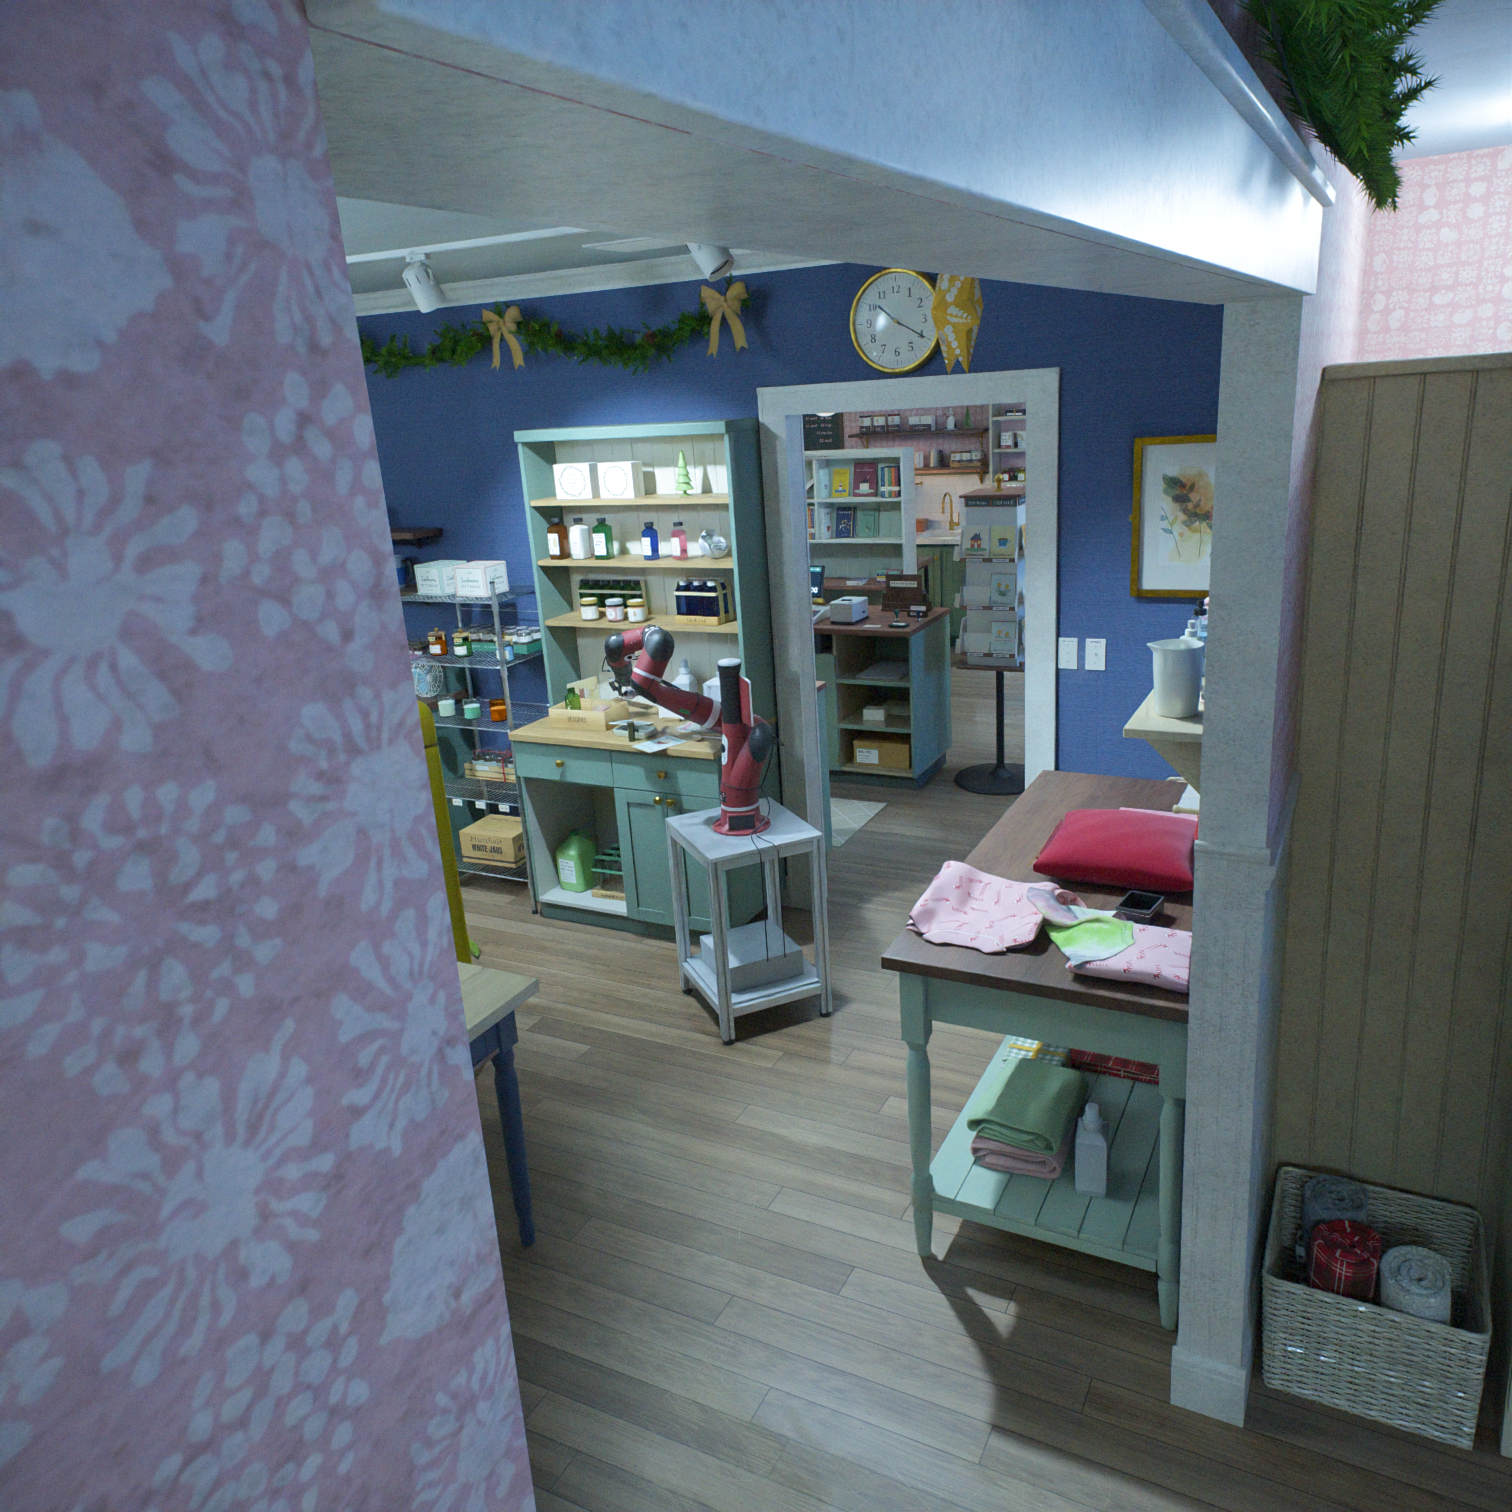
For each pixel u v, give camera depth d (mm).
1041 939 2949
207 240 207
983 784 6612
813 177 422
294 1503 248
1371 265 3663
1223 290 1539
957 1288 3066
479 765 5658
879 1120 3763
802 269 4472
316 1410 251
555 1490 2593
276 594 225
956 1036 4203
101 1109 203
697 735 4791
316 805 237
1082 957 2742
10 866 186
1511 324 3551
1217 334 3902
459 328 5258
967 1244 3214
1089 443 4179
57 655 190
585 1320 3046
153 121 197
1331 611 2632
